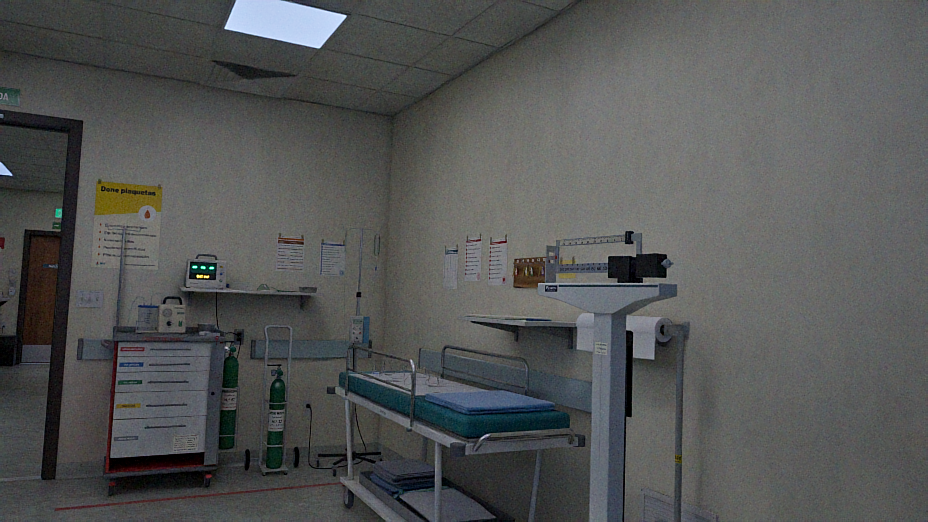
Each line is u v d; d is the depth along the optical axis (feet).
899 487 6.206
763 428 7.529
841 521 6.669
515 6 11.484
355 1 11.523
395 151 18.369
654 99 9.440
